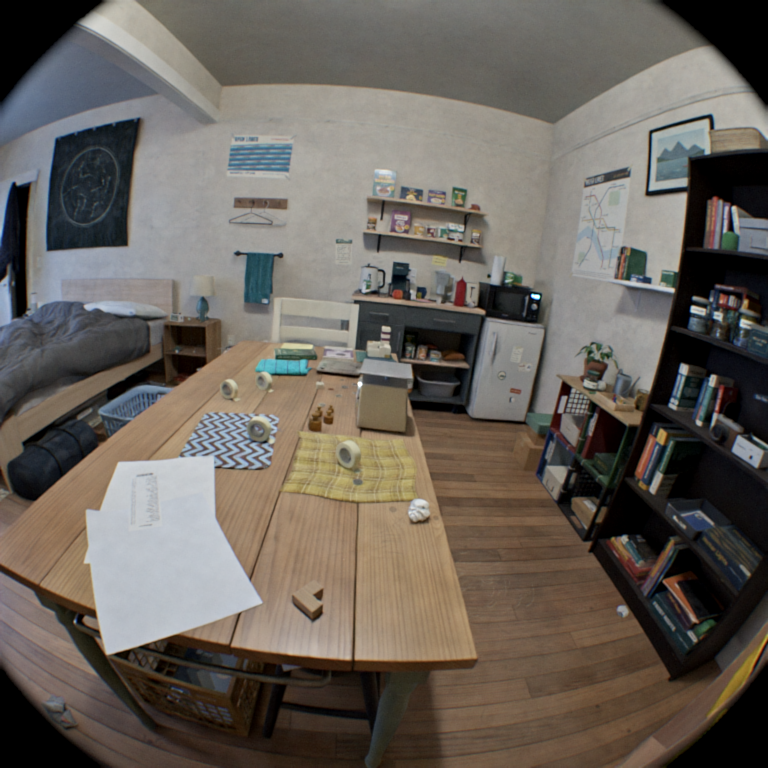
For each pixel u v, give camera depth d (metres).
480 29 1.554
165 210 2.863
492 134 2.770
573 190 2.494
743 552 0.812
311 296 3.193
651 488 1.312
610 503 1.476
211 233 2.965
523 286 2.832
